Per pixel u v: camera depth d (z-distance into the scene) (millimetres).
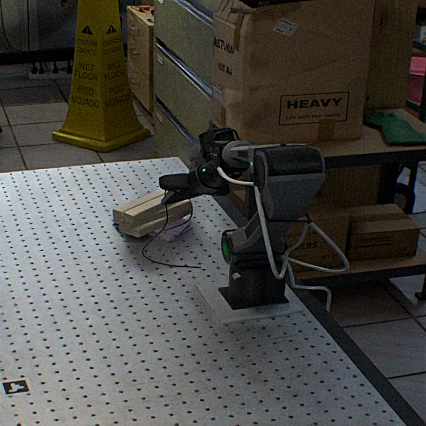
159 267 1786
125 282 1733
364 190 3248
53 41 5438
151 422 1359
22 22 5332
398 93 3057
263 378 1466
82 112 4232
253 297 1642
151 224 1890
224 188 1787
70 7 5342
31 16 5301
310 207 2923
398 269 2990
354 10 2552
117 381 1451
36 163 4090
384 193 3263
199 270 1779
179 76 3532
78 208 2017
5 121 4569
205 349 1538
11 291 1697
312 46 2584
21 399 1401
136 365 1493
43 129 4472
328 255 2941
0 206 2017
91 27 4004
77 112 4248
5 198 2054
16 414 1369
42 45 5435
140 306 1657
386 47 2946
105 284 1725
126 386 1440
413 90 4590
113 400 1406
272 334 1582
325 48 2598
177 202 1941
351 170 3181
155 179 2160
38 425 1344
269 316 1628
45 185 2120
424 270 3022
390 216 3066
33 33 5365
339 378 1469
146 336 1570
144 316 1627
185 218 1979
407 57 2986
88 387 1435
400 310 3031
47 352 1519
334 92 2687
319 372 1482
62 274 1755
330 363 1506
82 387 1438
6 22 5324
